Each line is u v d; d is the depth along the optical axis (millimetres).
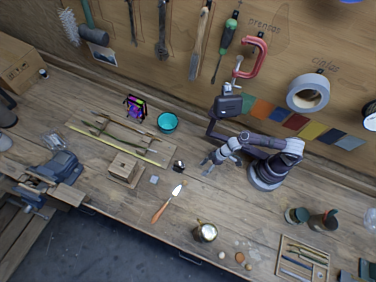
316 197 1020
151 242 1652
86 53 972
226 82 742
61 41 1001
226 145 722
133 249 1616
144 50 816
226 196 969
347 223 981
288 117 819
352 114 697
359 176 987
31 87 1098
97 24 797
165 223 886
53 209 1520
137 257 1596
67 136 1003
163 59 817
